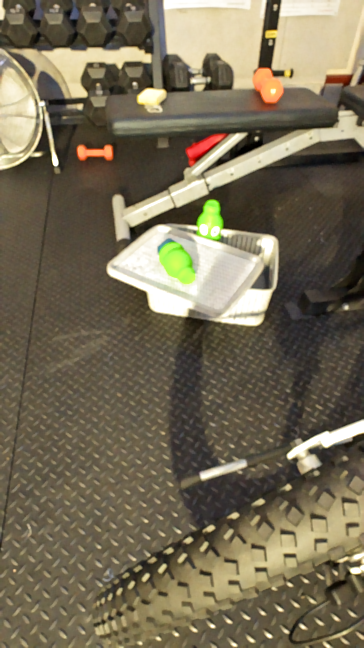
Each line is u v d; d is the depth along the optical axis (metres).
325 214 1.587
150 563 0.280
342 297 1.116
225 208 1.611
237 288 1.006
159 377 0.977
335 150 1.949
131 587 0.284
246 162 1.370
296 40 2.358
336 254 1.381
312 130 1.334
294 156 1.900
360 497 0.219
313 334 1.094
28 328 1.094
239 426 0.881
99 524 0.728
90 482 0.785
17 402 0.918
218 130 1.167
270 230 1.491
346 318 1.143
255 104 1.201
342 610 0.639
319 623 0.626
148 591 0.265
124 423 0.882
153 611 0.264
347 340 1.079
